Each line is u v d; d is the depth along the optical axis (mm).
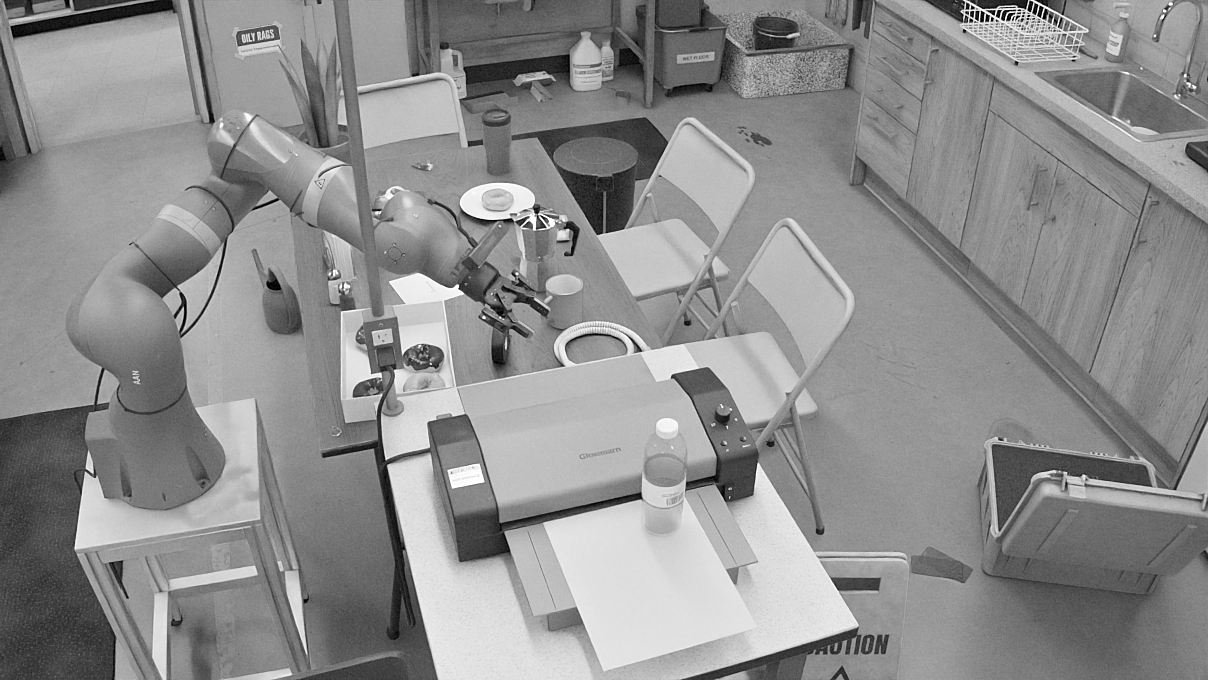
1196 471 2652
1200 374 2659
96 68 5686
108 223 4168
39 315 3611
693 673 1431
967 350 3489
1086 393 3255
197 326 3562
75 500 2835
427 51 5101
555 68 5431
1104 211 2940
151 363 1767
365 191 1618
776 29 5459
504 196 2717
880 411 3225
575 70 5177
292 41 4445
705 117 5002
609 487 1606
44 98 5341
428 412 1887
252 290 3750
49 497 2840
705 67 5100
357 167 1589
